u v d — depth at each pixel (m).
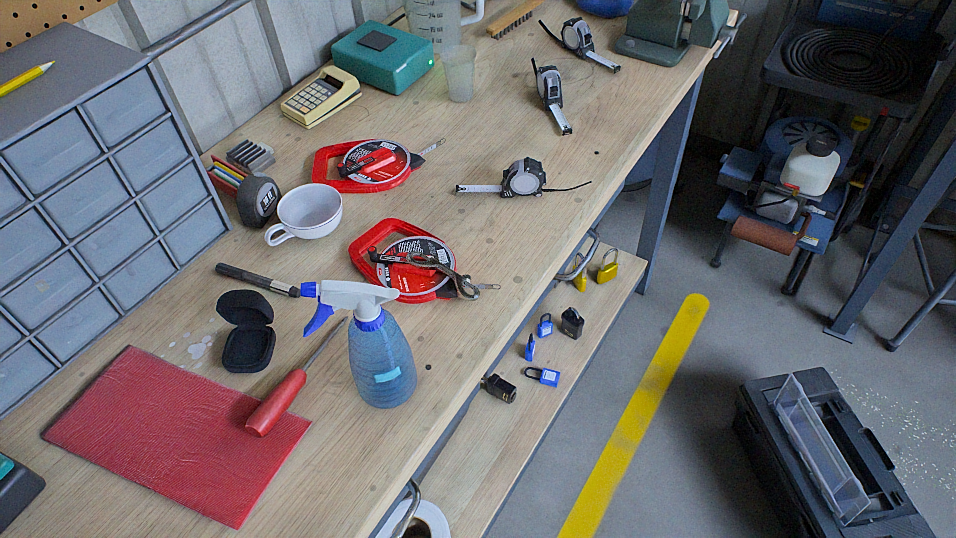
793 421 1.559
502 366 1.706
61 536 0.730
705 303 2.010
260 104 1.225
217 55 1.102
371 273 0.934
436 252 0.954
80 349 0.883
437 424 0.800
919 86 1.642
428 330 0.886
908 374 1.829
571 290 1.860
